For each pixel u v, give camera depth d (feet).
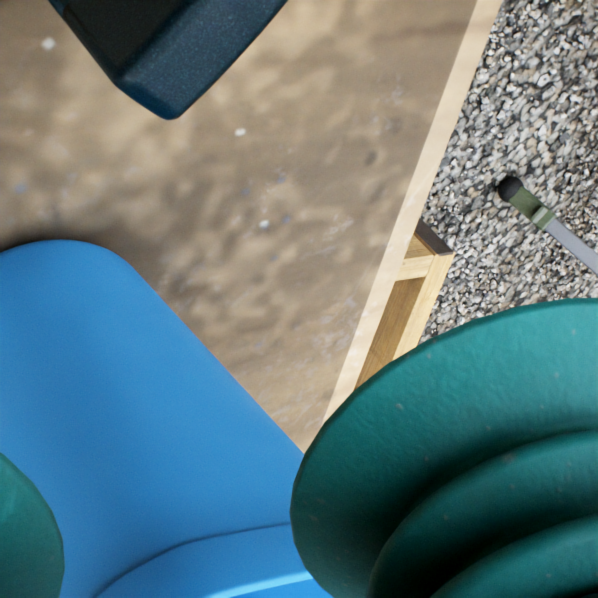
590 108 5.256
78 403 0.545
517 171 5.280
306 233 0.829
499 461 0.181
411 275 4.535
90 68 0.625
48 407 0.548
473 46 0.790
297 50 0.701
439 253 4.556
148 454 0.517
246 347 0.882
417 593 0.191
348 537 0.211
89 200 0.690
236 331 0.863
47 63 0.606
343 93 0.750
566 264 6.128
